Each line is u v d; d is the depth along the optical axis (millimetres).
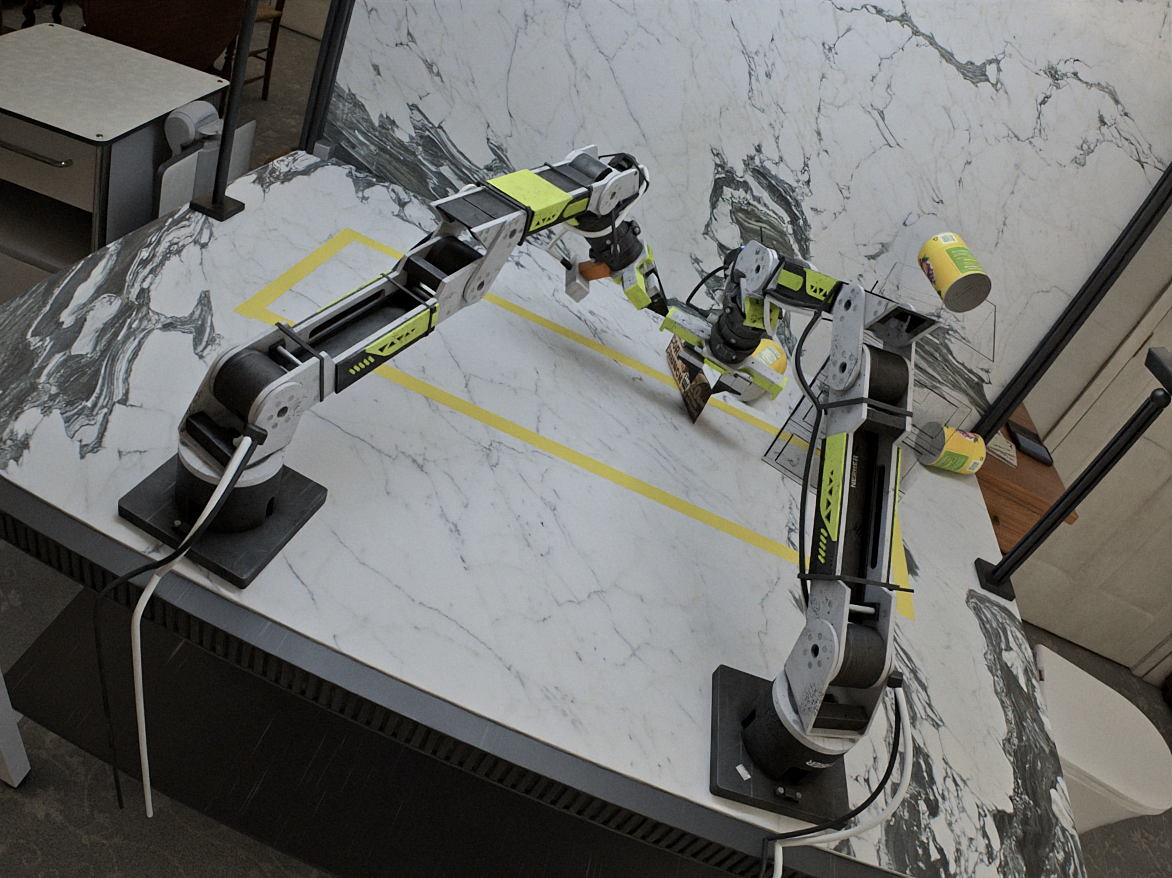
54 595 1416
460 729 643
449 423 937
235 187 1170
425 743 652
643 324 1328
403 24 1227
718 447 1124
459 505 840
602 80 1221
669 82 1203
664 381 1208
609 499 944
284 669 635
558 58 1215
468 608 740
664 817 649
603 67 1210
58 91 1159
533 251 1383
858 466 744
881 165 1205
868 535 725
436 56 1247
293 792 1120
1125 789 1521
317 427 845
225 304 943
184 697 1160
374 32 1242
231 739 1142
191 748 1104
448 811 1196
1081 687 1749
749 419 1220
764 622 882
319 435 837
